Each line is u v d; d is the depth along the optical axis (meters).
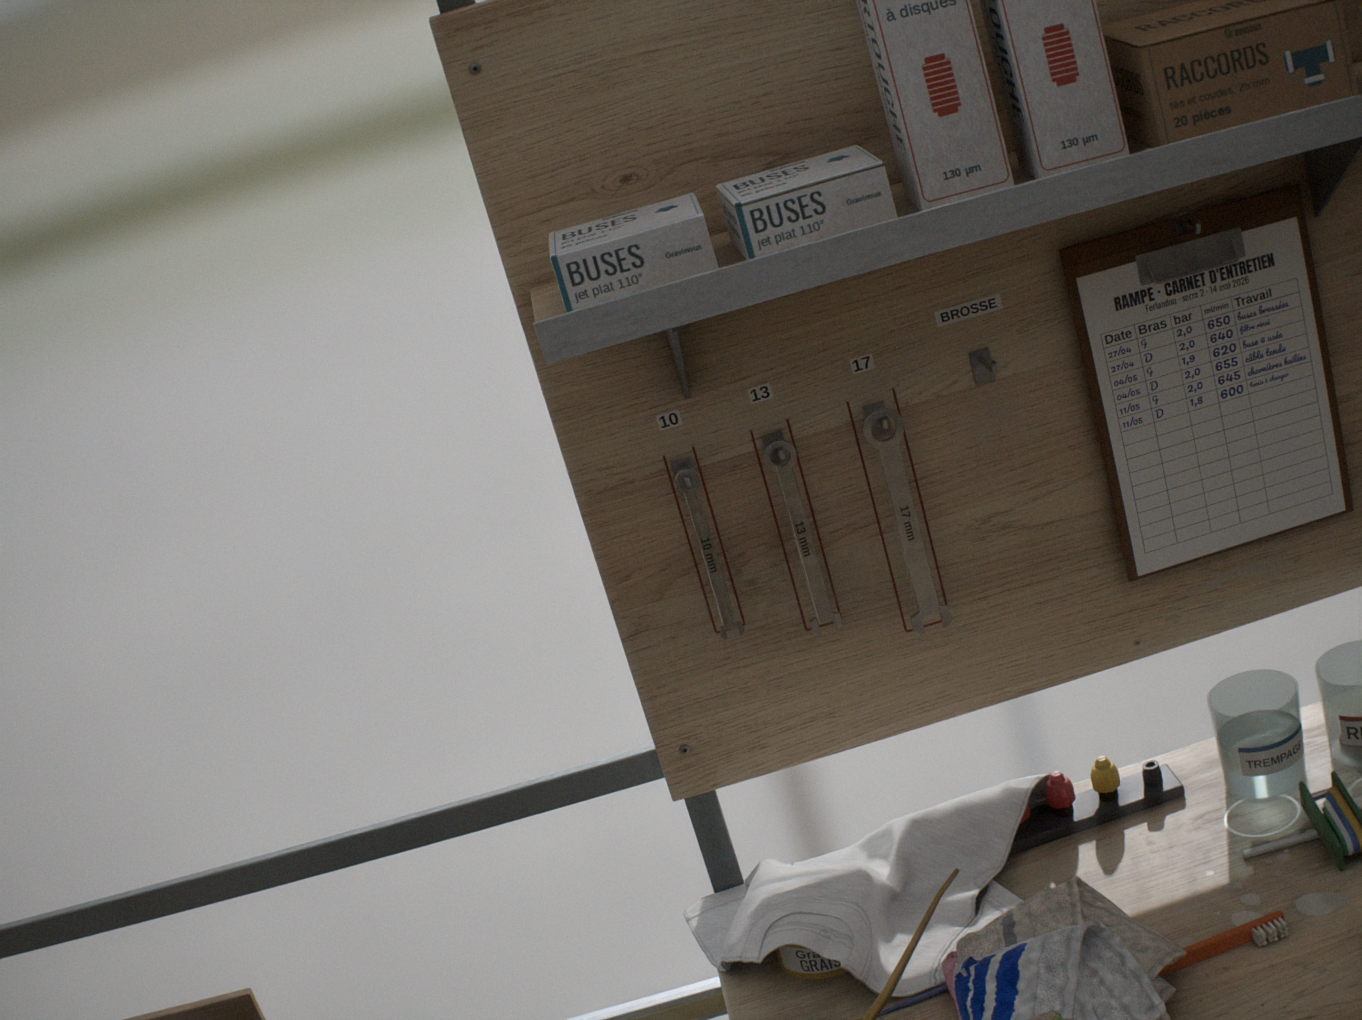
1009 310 1.703
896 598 1.781
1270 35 1.512
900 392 1.716
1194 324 1.713
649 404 1.691
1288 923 1.593
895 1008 1.637
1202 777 1.839
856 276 1.676
